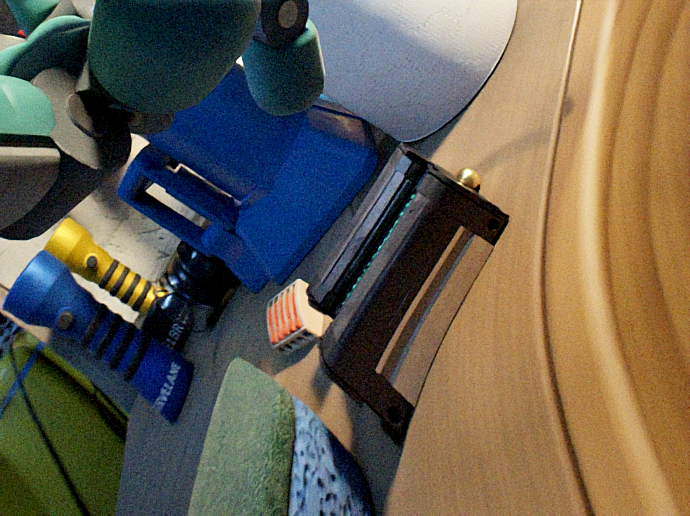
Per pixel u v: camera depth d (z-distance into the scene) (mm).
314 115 287
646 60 142
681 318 112
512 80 175
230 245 305
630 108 133
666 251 117
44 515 2385
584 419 106
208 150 282
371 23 198
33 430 2194
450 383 129
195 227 325
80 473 2177
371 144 264
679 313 112
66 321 321
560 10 171
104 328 330
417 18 195
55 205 55
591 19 154
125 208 546
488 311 127
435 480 127
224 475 157
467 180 156
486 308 128
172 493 277
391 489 138
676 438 103
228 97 286
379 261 144
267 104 107
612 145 127
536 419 112
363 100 219
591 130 130
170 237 541
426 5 195
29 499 2389
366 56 203
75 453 2192
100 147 57
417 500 131
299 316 202
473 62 192
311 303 173
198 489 172
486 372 122
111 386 471
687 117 135
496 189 148
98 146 57
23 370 2272
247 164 278
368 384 137
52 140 51
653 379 106
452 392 128
